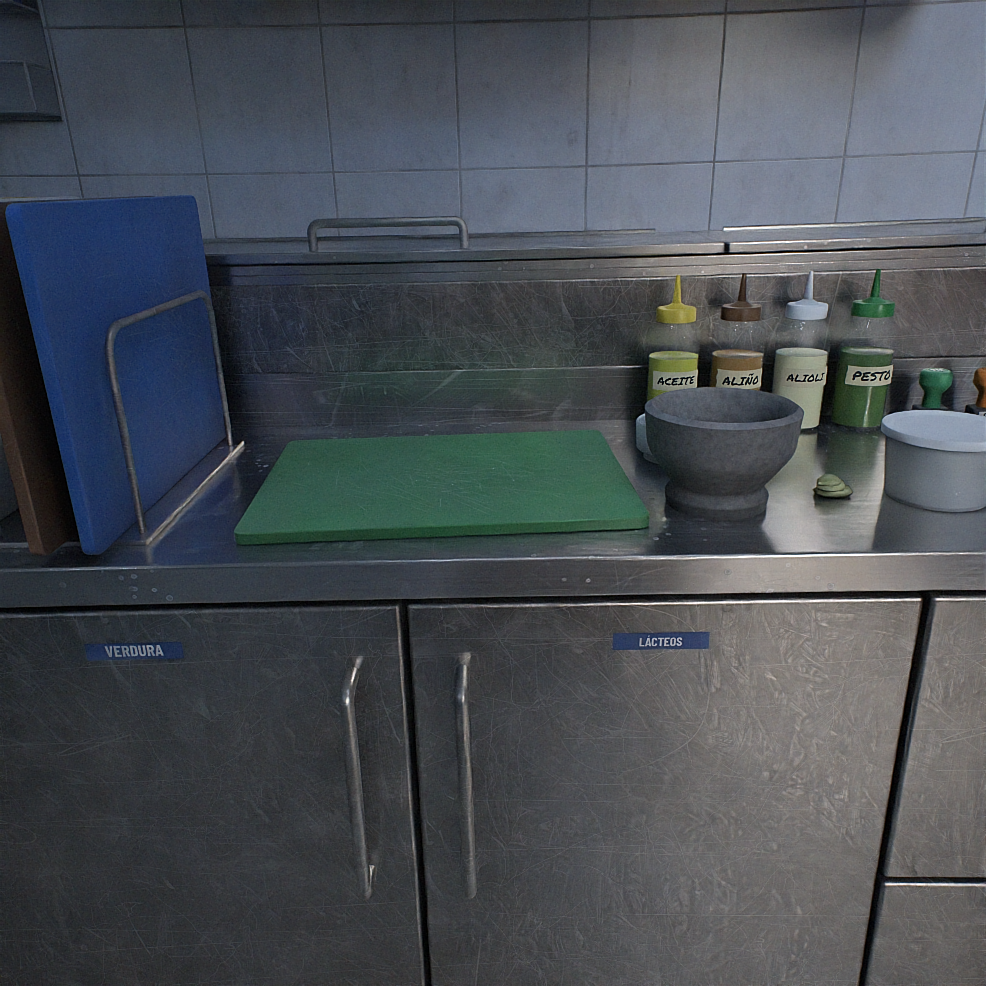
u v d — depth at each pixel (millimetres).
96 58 1277
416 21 1256
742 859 870
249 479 960
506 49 1268
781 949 914
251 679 796
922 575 747
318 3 1249
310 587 754
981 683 792
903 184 1334
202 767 832
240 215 1355
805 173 1328
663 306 1067
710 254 1091
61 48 1273
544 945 915
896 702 800
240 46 1269
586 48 1267
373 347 1127
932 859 867
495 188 1337
